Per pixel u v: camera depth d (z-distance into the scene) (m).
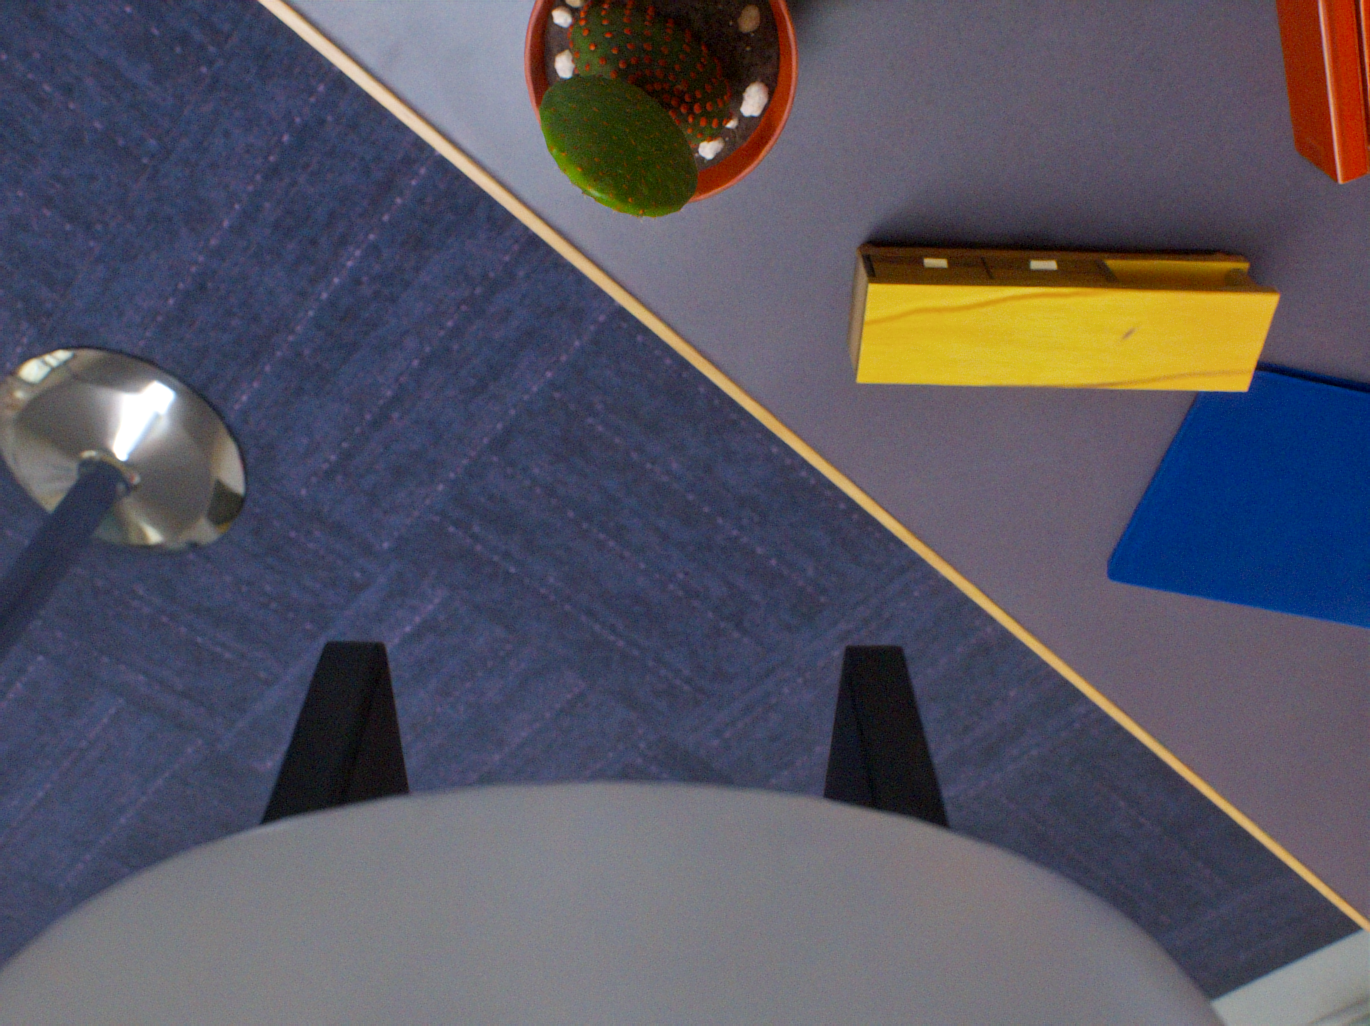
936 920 0.050
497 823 0.052
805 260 0.353
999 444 0.394
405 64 0.318
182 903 0.051
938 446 0.394
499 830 0.052
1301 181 0.339
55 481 1.438
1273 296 0.325
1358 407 0.378
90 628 1.632
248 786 1.833
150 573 1.572
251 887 0.051
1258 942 2.099
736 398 0.384
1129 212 0.345
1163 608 0.438
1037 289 0.323
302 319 1.346
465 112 0.326
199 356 1.374
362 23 0.312
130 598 1.599
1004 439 0.393
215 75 1.181
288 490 1.491
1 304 1.332
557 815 0.053
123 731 1.757
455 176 1.245
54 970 0.051
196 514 1.478
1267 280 0.358
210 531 1.508
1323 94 0.300
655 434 1.442
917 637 1.649
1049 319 0.329
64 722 1.744
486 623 1.630
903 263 0.334
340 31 0.313
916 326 0.330
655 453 1.459
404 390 1.403
